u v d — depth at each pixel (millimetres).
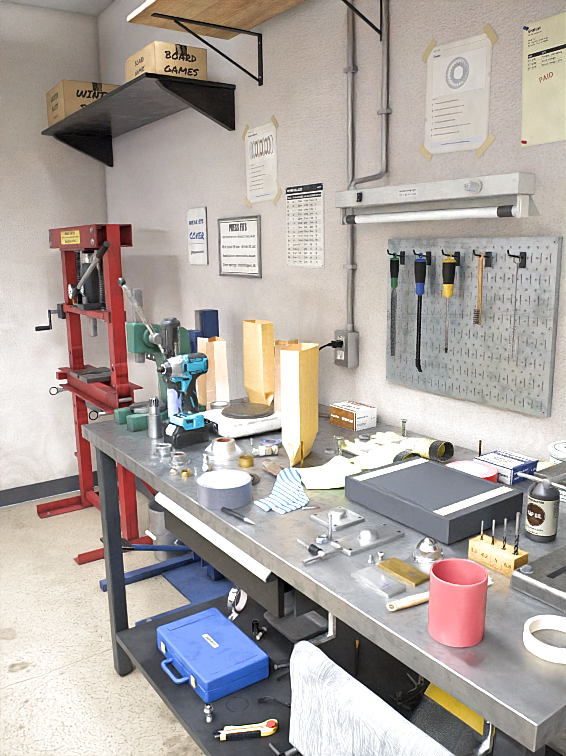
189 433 1837
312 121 2165
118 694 2132
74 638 2446
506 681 827
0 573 2945
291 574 1150
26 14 3371
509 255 1523
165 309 3304
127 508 3131
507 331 1621
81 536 3329
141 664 2007
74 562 3051
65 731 1961
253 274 2571
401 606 995
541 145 1496
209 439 1905
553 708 774
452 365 1782
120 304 2949
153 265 3357
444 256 1755
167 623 2231
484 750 839
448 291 1708
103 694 2131
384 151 1890
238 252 2642
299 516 1355
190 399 1847
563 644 901
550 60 1445
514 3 1499
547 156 1487
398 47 1812
